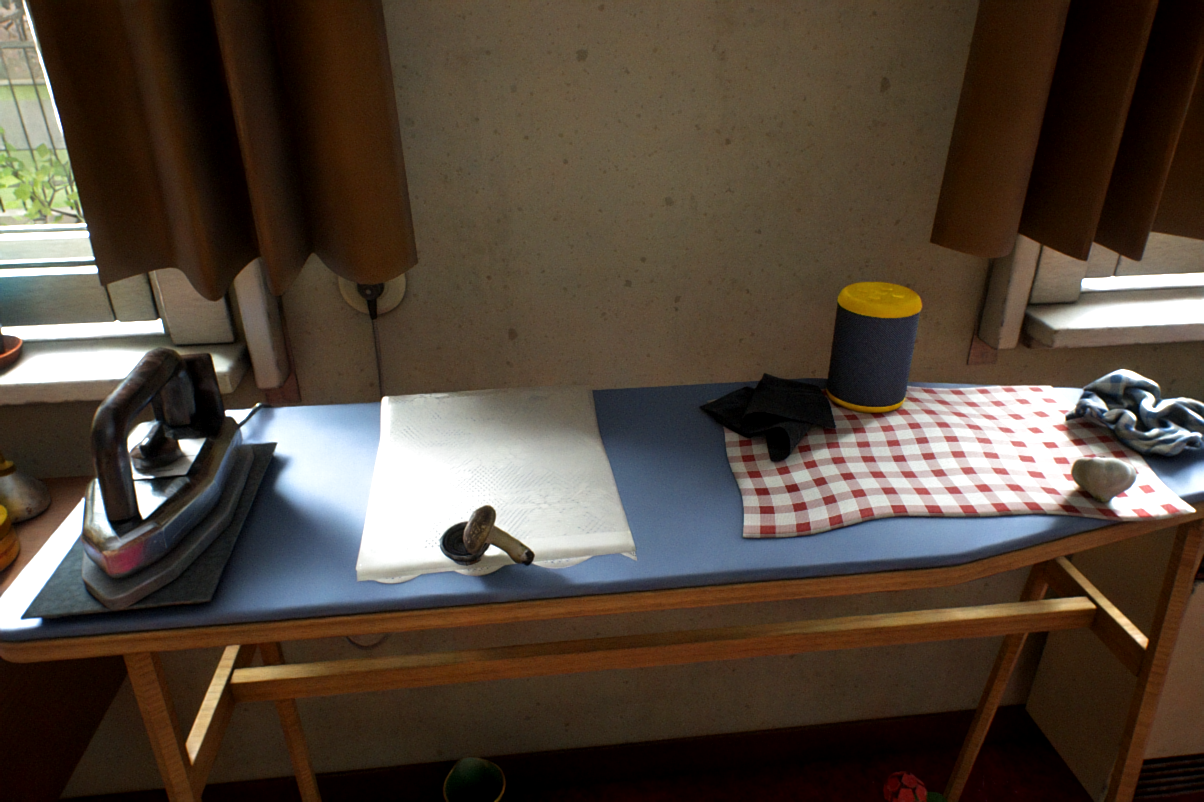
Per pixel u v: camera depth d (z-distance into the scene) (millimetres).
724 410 862
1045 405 885
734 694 1398
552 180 977
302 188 816
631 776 1451
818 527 684
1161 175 758
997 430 836
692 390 930
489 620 626
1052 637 1339
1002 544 665
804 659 1380
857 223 1044
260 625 604
